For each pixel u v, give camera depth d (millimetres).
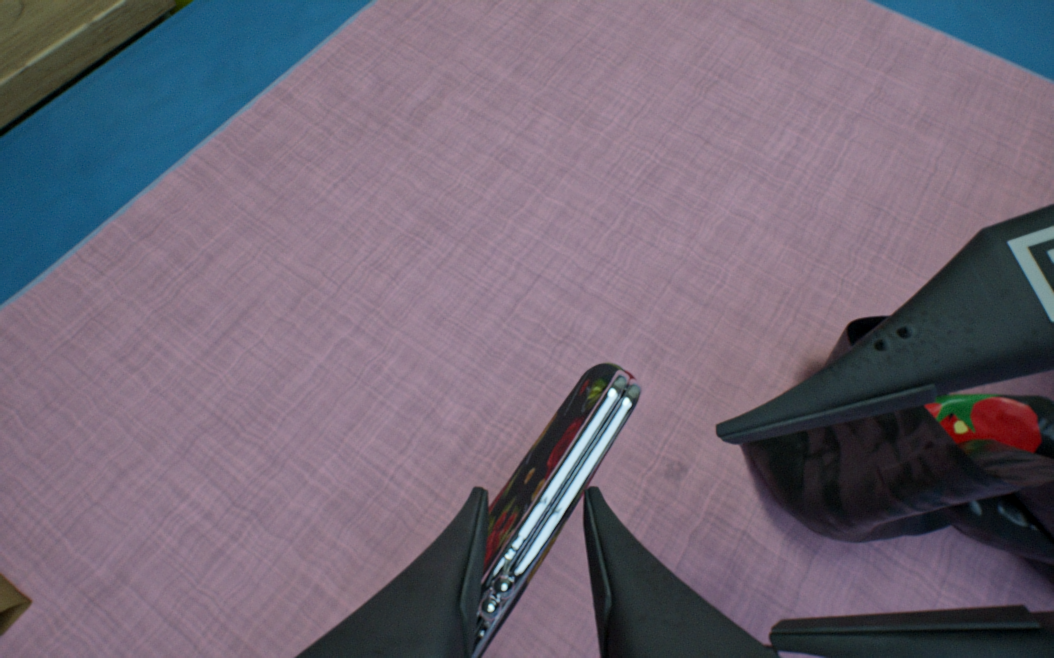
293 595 298
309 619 294
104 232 379
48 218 383
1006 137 445
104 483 316
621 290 378
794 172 423
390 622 94
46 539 304
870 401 117
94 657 284
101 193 393
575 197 405
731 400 351
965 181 426
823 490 288
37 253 373
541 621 298
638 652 88
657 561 113
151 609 293
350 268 376
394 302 368
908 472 250
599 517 133
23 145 406
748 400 351
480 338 360
